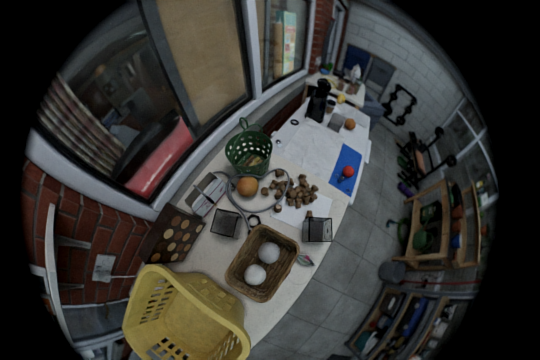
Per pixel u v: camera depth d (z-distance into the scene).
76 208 0.129
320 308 1.033
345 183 0.571
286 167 0.550
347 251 1.217
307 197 0.462
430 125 0.900
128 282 0.376
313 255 0.429
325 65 0.939
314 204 0.490
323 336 0.888
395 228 1.220
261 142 0.504
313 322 0.979
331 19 0.327
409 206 1.287
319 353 0.787
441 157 1.357
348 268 1.152
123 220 0.304
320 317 0.993
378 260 1.126
